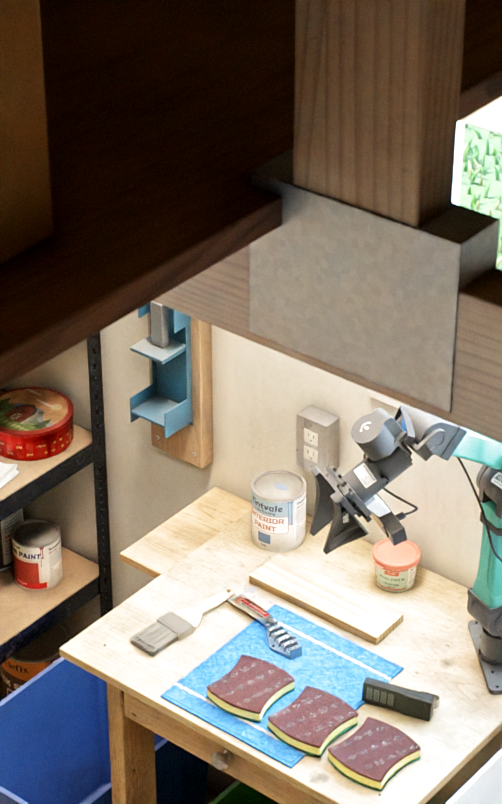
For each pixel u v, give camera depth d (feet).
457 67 3.591
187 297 4.151
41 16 4.625
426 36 3.477
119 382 13.861
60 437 13.940
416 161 3.607
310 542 12.901
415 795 10.946
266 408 13.007
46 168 3.612
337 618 12.143
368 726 11.288
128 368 13.734
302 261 3.888
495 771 11.320
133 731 12.499
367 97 3.617
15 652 14.253
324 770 11.108
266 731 11.353
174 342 13.050
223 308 4.095
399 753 11.104
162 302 4.207
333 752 11.111
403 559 12.370
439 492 12.322
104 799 13.309
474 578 12.447
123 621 12.213
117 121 4.138
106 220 3.761
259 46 4.479
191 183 3.894
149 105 4.207
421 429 10.573
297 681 11.718
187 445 13.482
